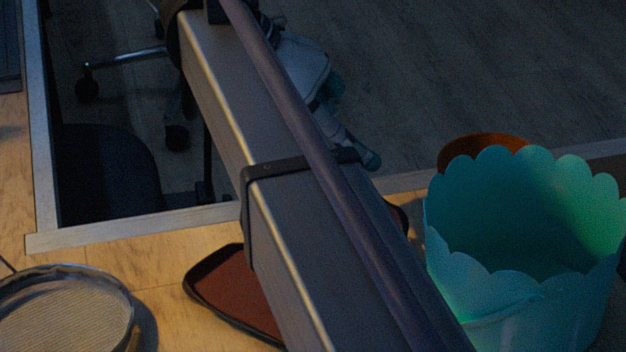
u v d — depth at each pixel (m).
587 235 1.028
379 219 0.628
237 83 0.771
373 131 2.740
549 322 0.915
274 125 0.726
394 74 2.970
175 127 2.662
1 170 1.217
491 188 1.049
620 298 1.031
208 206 1.157
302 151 0.638
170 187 2.555
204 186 1.755
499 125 2.755
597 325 0.969
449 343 0.545
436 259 0.941
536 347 0.938
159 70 3.005
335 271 0.591
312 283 0.583
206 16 0.844
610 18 3.220
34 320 1.015
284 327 0.636
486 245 1.084
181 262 1.082
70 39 3.158
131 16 3.272
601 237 1.008
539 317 0.910
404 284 0.527
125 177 1.738
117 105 2.857
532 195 1.052
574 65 2.997
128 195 1.698
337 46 3.104
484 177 1.040
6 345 0.988
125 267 1.077
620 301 1.027
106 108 2.846
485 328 0.937
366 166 1.056
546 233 1.064
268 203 0.642
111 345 0.986
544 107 2.822
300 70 0.994
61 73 2.998
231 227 1.127
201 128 2.761
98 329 1.005
